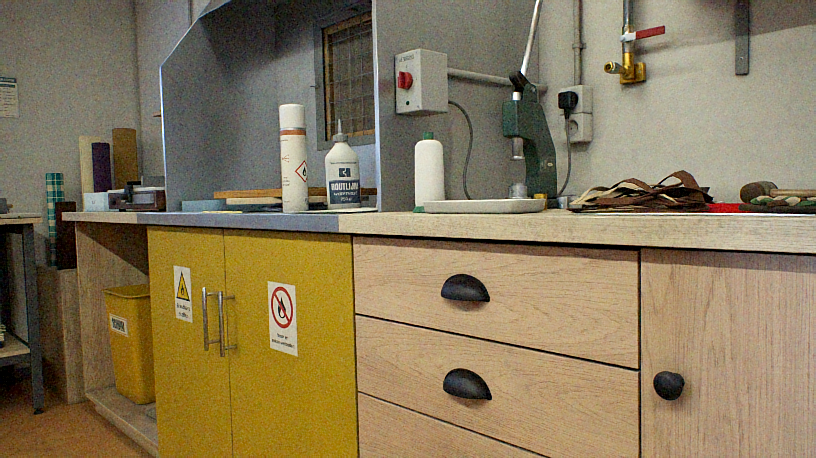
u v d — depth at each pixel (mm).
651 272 756
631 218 739
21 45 3264
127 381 2587
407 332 1094
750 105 1228
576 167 1526
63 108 3407
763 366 669
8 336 2977
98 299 2748
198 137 2114
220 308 1546
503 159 1498
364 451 1207
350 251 1204
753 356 676
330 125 2093
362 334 1190
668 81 1346
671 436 749
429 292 1046
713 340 706
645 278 762
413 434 1097
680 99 1329
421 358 1071
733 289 687
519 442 922
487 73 1449
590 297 820
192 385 1804
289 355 1394
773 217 635
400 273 1098
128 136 3397
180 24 3188
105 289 2700
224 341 1556
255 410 1528
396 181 1262
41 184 3343
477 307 968
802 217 620
